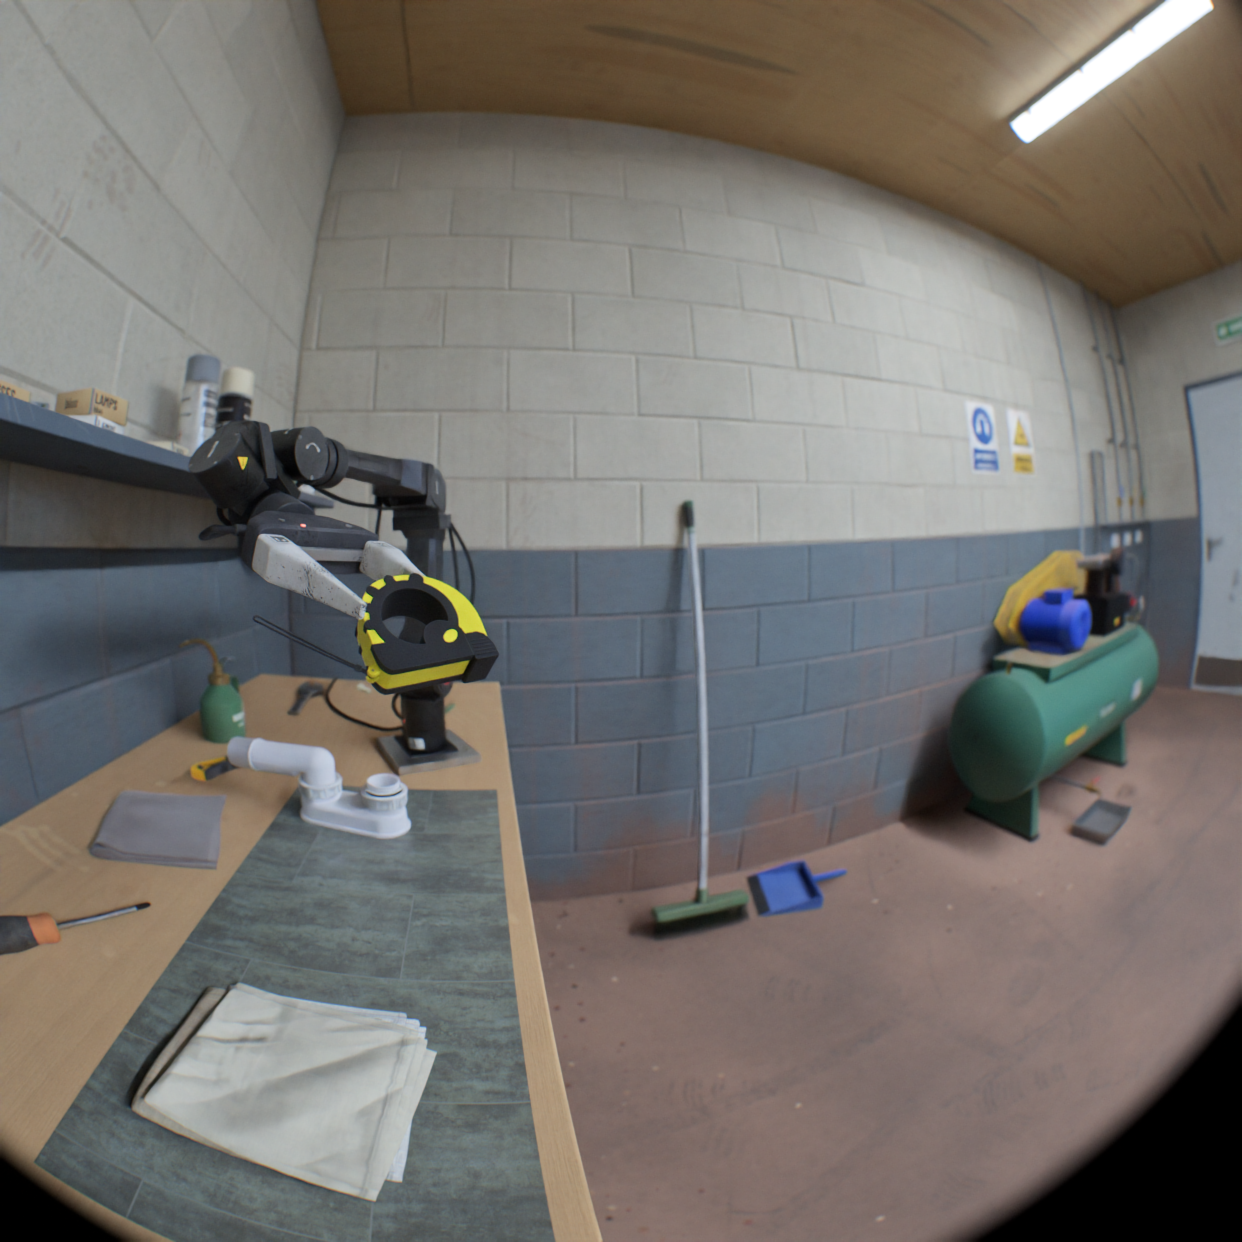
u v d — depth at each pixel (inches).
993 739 50.30
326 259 60.13
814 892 50.64
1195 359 60.88
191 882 13.38
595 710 59.45
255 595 47.00
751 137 67.67
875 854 56.17
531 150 65.17
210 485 15.78
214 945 10.39
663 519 62.40
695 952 43.78
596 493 61.69
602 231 64.97
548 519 60.74
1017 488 71.98
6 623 15.11
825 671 63.55
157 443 23.43
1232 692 42.30
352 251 60.63
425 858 18.39
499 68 56.13
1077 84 30.33
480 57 53.85
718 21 45.63
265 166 41.07
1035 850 41.58
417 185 62.50
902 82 47.98
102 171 18.91
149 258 26.06
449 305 61.53
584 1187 3.78
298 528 15.20
